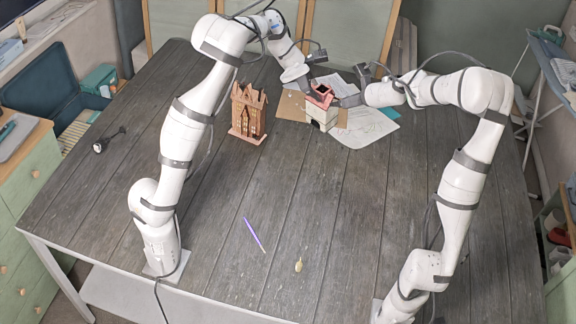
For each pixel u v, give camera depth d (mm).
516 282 1206
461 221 791
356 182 1470
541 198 2635
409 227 1345
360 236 1306
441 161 1587
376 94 1129
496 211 1423
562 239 1974
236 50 826
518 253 1291
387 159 1567
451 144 1668
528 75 3210
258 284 1161
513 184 1532
